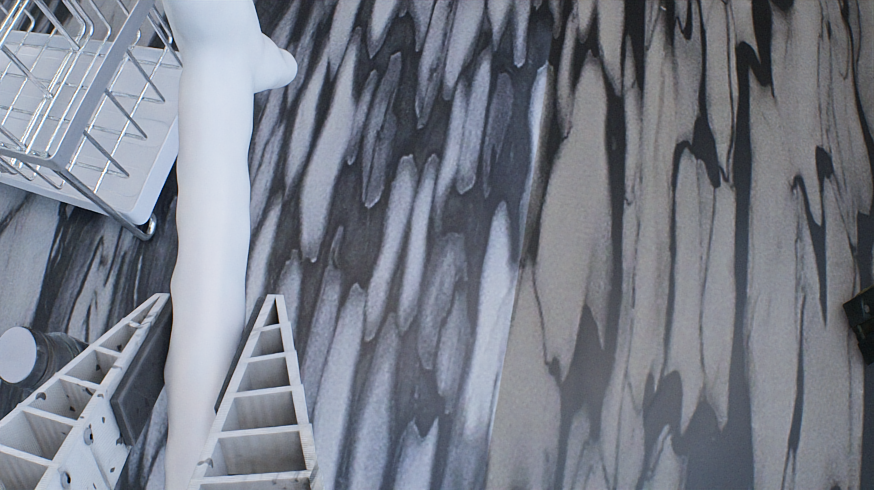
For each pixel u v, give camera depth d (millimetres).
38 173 306
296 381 99
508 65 388
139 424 103
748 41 385
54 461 80
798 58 378
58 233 373
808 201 346
